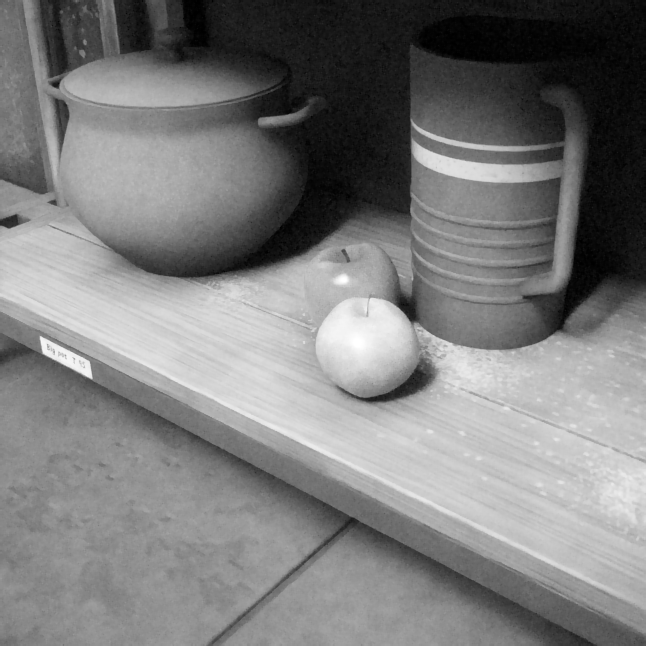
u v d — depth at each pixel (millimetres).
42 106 1177
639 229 843
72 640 684
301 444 656
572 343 762
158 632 689
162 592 723
